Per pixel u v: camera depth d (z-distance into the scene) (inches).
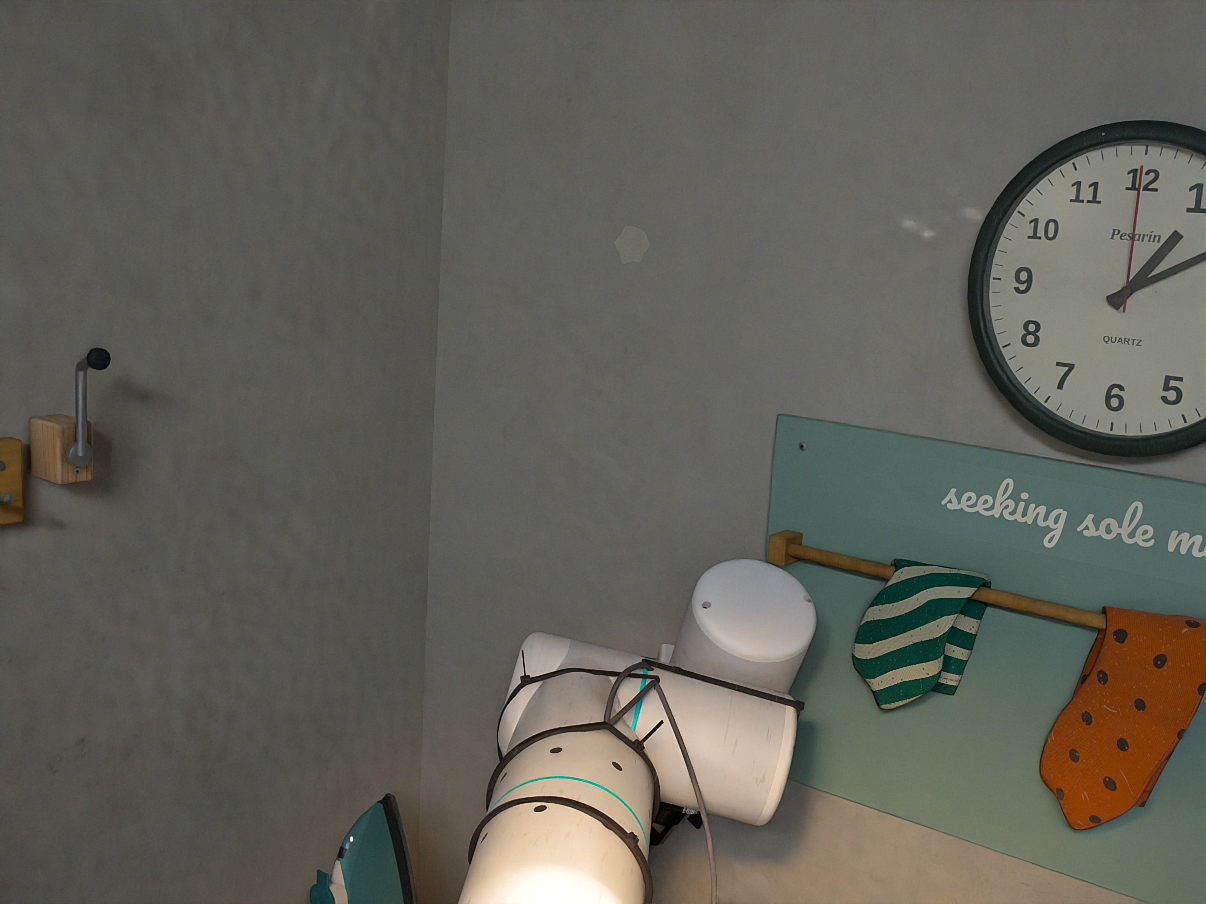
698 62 47.58
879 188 43.83
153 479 46.79
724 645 38.53
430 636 59.42
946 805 44.28
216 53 45.99
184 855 50.54
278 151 48.82
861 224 44.37
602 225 51.02
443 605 58.69
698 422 49.29
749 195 46.90
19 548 43.05
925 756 44.57
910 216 43.27
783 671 39.22
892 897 46.41
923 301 43.32
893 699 42.94
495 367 55.23
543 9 51.64
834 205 44.91
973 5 41.18
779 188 46.13
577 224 51.76
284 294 50.14
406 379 56.04
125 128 43.67
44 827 45.41
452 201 55.71
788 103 45.55
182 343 46.85
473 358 55.94
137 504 46.42
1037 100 40.30
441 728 59.64
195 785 50.45
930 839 45.26
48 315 42.57
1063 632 41.18
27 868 45.11
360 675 56.67
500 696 57.14
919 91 42.60
